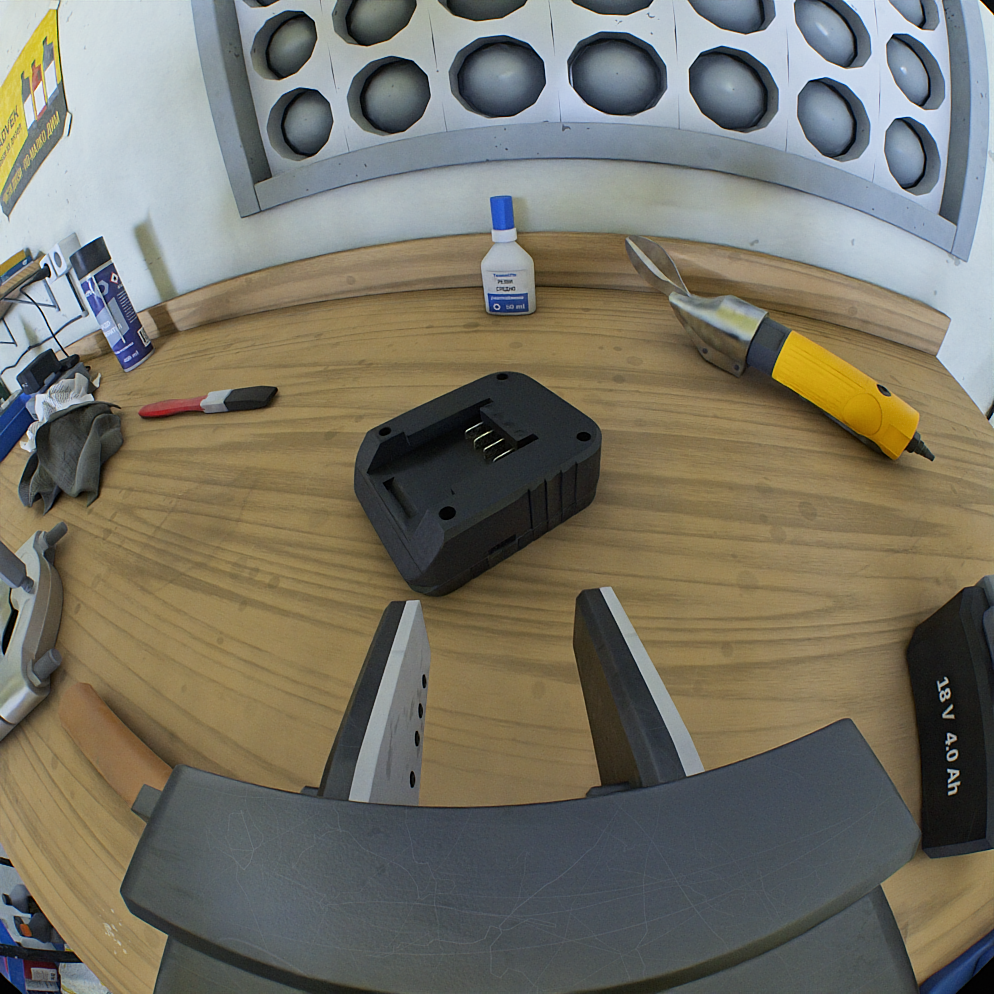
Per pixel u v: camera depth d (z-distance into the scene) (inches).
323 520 8.44
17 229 14.48
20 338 26.06
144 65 7.78
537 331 13.15
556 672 5.84
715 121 10.94
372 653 3.02
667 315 13.48
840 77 6.07
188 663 6.21
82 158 11.44
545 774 4.79
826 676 4.84
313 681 6.01
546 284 15.89
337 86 11.62
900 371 10.53
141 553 8.28
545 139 11.83
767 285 13.10
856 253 11.19
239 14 7.50
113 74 7.39
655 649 5.86
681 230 13.67
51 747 4.31
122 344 17.23
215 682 5.96
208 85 9.72
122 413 14.41
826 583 5.97
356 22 9.22
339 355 13.68
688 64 8.72
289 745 5.23
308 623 6.78
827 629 5.38
